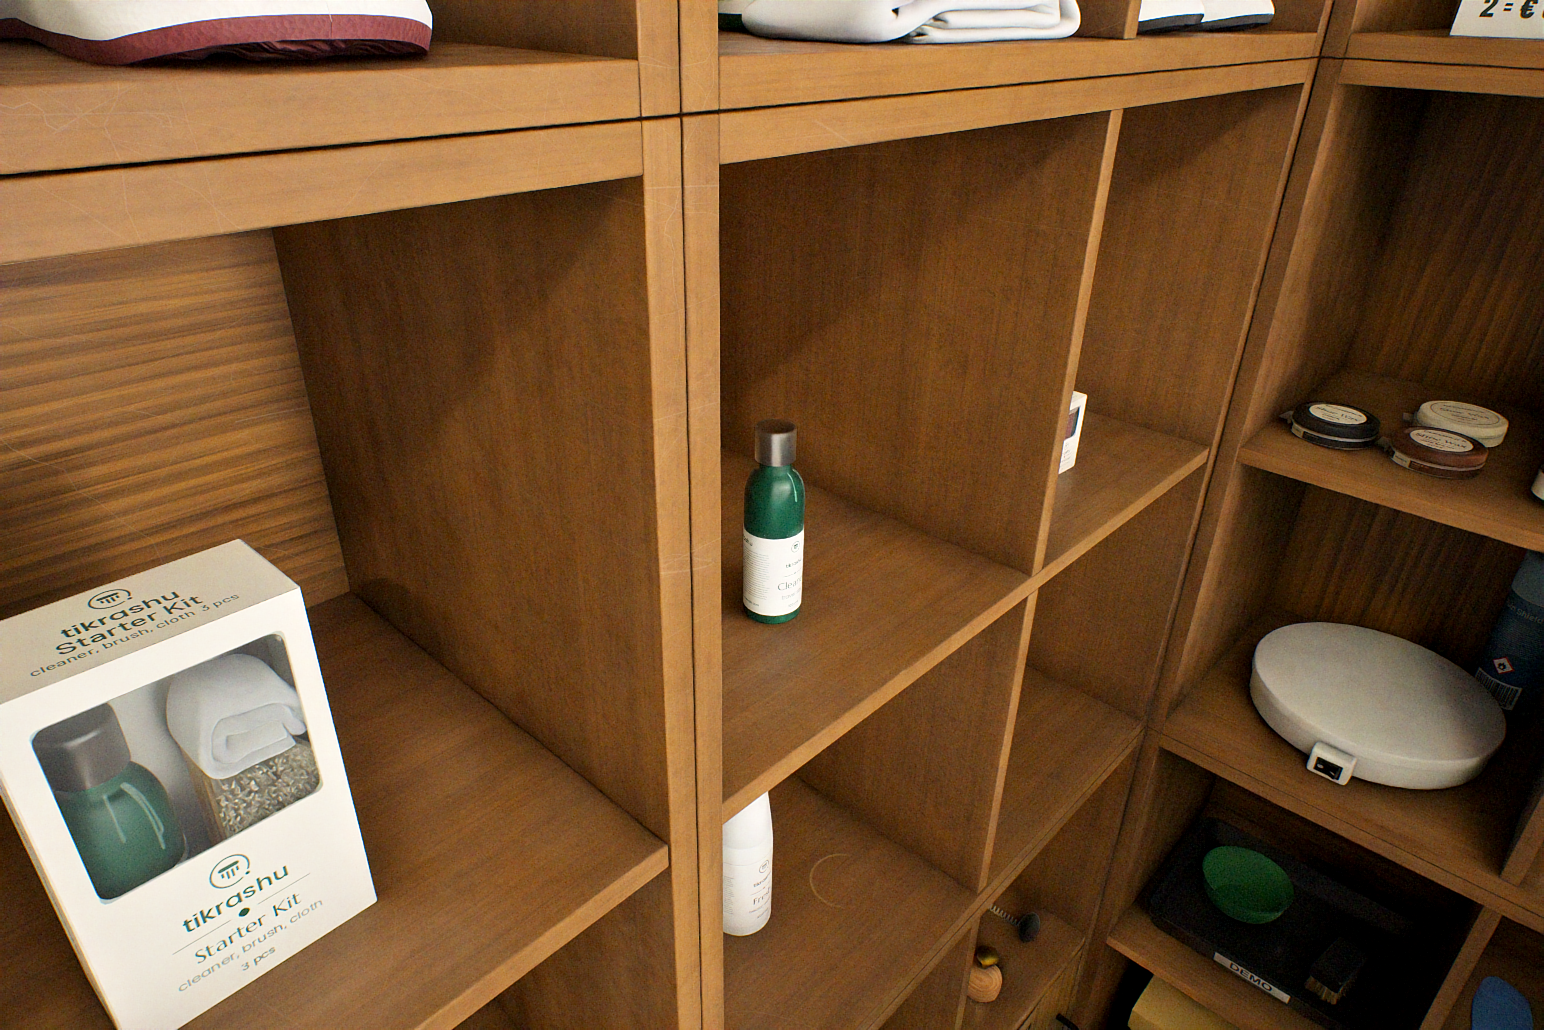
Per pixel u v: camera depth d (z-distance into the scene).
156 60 0.266
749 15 0.465
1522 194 1.006
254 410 0.605
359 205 0.273
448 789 0.527
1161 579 1.037
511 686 0.564
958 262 0.683
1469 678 1.117
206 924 0.397
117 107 0.225
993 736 0.813
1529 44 0.711
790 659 0.636
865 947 0.842
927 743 0.871
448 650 0.610
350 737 0.562
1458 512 0.844
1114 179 0.929
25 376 0.513
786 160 0.757
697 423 0.404
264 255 0.579
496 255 0.423
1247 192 0.854
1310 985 1.215
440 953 0.438
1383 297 1.121
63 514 0.548
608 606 0.458
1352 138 0.883
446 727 0.571
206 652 0.360
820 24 0.443
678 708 0.461
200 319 0.566
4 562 0.535
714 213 0.372
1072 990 1.338
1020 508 0.718
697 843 0.515
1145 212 0.919
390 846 0.492
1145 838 1.257
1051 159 0.613
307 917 0.434
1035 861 1.304
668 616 0.433
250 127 0.247
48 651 0.340
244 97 0.244
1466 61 0.738
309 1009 0.413
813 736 0.571
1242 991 1.218
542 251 0.398
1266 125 0.827
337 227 0.517
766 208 0.788
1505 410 1.055
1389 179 1.031
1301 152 0.832
